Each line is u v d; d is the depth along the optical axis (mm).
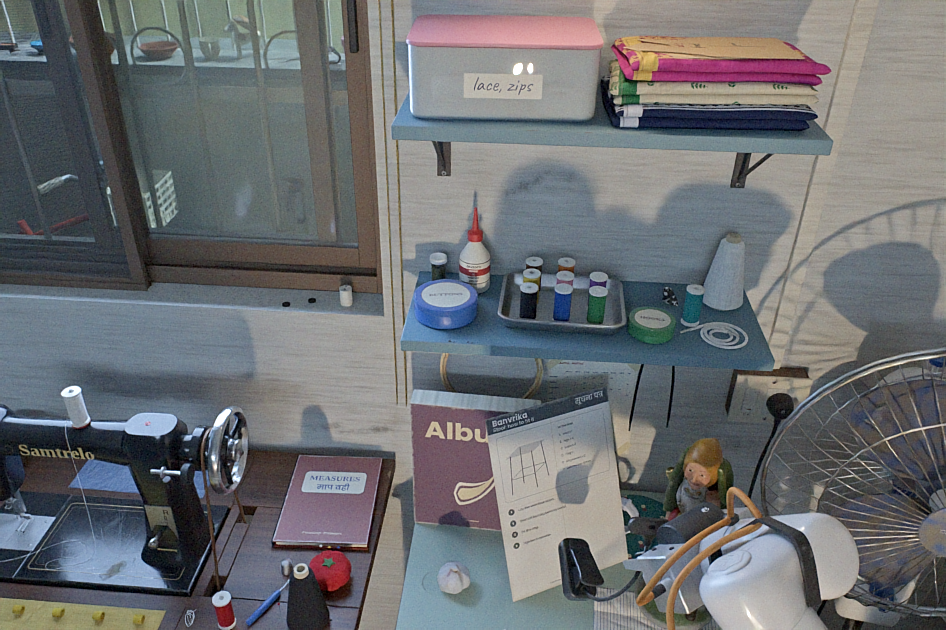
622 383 1319
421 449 1259
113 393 1430
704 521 830
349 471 1376
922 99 1037
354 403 1393
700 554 724
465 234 1199
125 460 1116
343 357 1342
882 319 1214
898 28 994
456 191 1163
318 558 1185
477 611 1197
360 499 1319
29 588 1178
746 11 999
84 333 1363
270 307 1312
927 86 1028
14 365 1415
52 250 1338
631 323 1073
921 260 1157
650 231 1170
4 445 1128
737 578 658
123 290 1356
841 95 1031
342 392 1382
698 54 873
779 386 1254
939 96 1033
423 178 1157
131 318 1337
